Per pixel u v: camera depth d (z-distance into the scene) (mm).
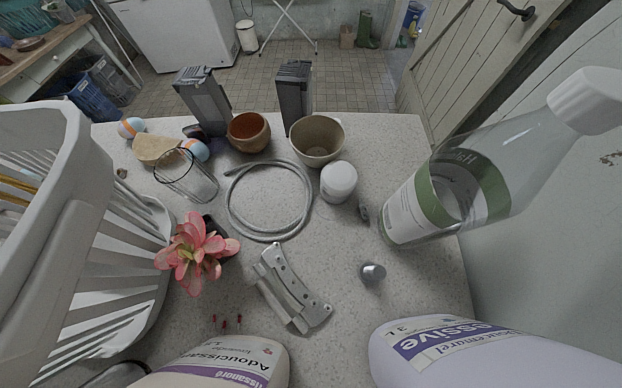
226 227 321
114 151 406
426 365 130
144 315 257
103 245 305
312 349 242
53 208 114
